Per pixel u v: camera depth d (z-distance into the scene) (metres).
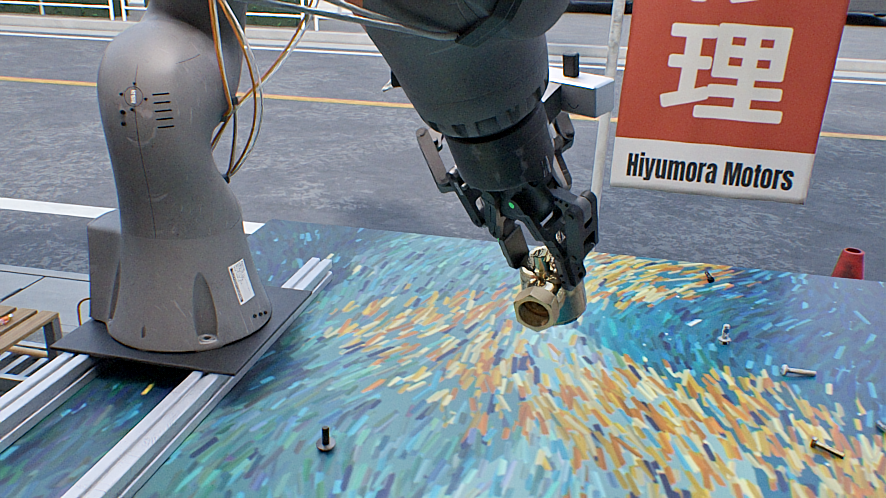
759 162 1.831
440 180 0.712
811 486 0.962
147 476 0.935
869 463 1.009
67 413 1.064
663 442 1.040
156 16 1.092
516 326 1.344
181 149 1.048
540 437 1.043
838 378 1.209
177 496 0.913
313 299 1.422
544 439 1.039
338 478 0.952
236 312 1.166
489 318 1.370
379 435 1.037
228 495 0.917
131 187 1.075
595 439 1.042
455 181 0.658
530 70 0.515
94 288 1.208
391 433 1.042
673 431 1.064
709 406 1.125
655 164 1.877
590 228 0.596
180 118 1.031
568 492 0.939
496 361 1.229
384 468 0.972
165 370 1.176
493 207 0.629
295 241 1.692
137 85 1.006
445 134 0.554
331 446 0.997
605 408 1.113
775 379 1.201
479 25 0.436
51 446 0.995
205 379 1.078
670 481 0.964
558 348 1.275
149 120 1.018
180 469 0.959
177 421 0.991
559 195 0.585
